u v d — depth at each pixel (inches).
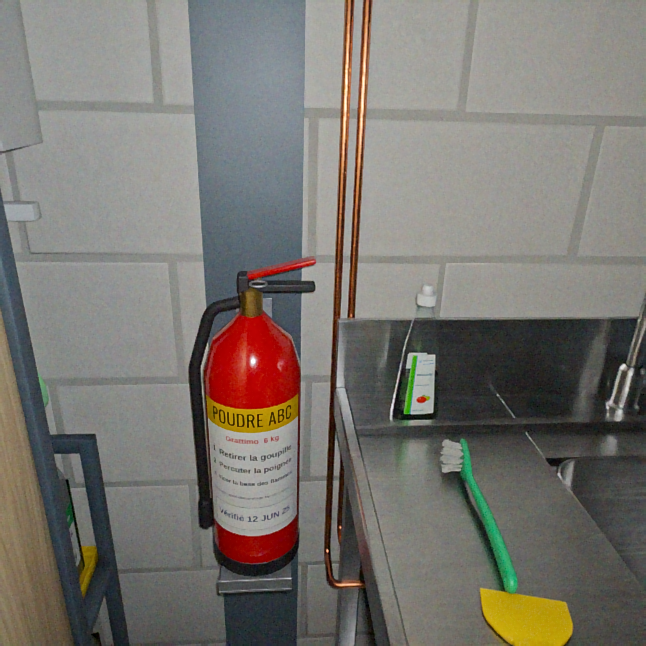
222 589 35.19
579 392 39.58
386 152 33.15
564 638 21.25
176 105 31.24
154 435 39.74
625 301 38.52
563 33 31.36
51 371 37.10
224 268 34.96
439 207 34.76
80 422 38.82
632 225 36.32
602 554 25.62
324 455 41.67
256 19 29.61
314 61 30.88
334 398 38.36
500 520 27.51
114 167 32.24
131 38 29.68
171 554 44.33
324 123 32.21
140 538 43.41
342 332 36.16
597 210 35.72
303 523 44.12
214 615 47.41
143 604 46.23
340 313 36.44
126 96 30.78
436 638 21.41
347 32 29.75
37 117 30.52
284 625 48.24
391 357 37.20
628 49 31.98
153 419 39.21
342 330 36.10
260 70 30.61
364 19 29.59
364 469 29.60
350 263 35.13
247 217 33.79
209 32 29.67
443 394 38.71
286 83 30.98
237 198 33.29
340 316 36.56
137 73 30.37
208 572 45.41
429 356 34.07
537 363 38.32
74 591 28.75
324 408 40.02
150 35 29.76
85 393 37.95
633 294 38.36
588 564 25.05
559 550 25.78
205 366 32.61
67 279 34.69
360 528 26.77
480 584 23.85
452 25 30.73
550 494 29.43
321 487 42.85
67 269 34.44
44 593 25.97
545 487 29.95
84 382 37.67
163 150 32.09
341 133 31.83
